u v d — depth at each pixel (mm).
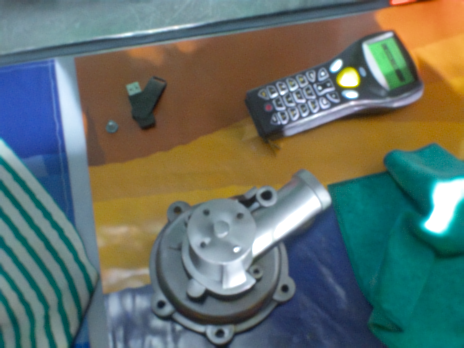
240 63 797
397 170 725
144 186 743
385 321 682
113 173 748
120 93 782
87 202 737
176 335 688
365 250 717
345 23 817
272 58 800
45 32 809
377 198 737
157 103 778
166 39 814
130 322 692
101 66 794
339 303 700
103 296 702
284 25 817
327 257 717
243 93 783
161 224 728
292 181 700
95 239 723
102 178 746
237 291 650
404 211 731
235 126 768
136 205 735
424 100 782
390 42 768
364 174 749
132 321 692
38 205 733
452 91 786
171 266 681
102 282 705
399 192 740
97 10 820
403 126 770
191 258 655
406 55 761
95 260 715
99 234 723
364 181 744
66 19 815
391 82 752
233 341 686
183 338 687
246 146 759
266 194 699
